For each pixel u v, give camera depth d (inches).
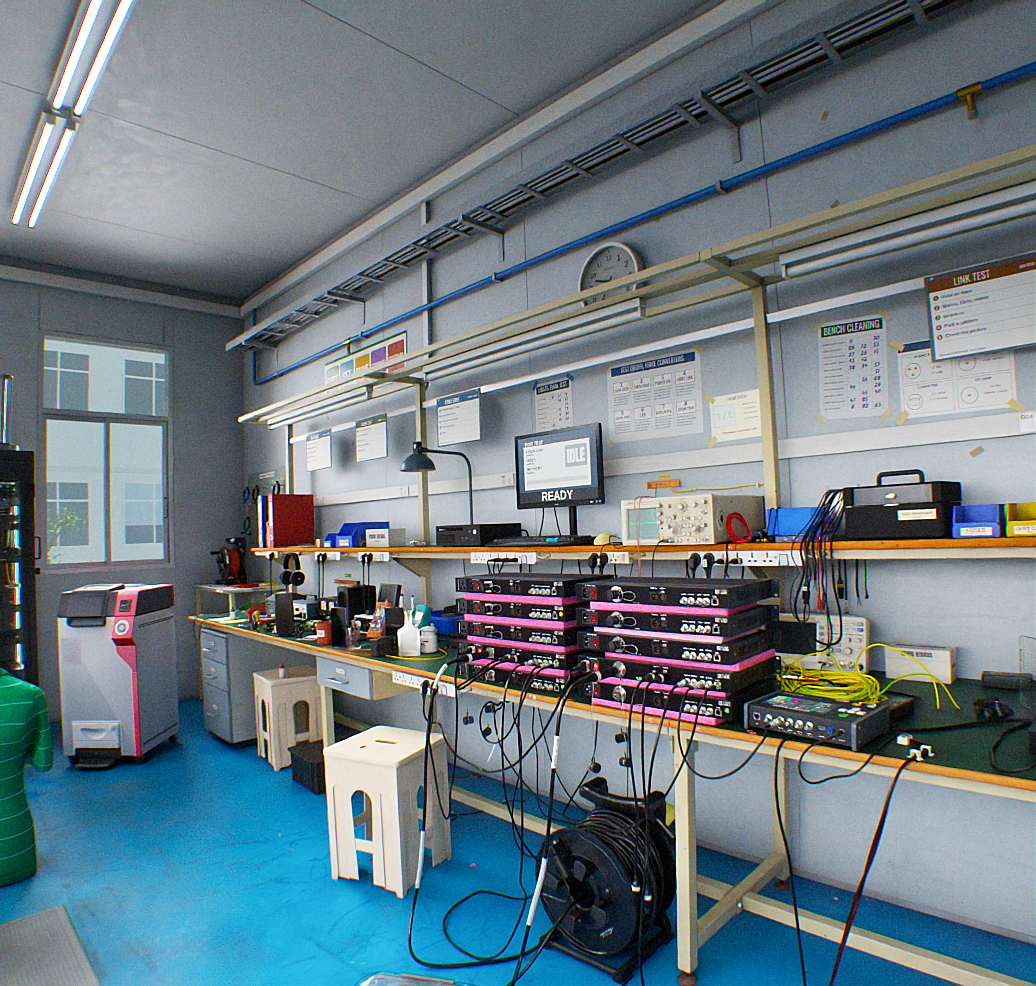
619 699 65.06
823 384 80.07
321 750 121.54
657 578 70.91
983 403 67.48
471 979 64.66
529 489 106.66
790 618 75.60
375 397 142.91
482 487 123.45
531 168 102.62
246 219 151.85
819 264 68.37
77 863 88.64
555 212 111.76
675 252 95.11
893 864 73.08
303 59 99.26
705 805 91.06
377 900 80.31
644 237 98.93
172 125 113.20
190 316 193.52
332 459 163.96
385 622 104.75
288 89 106.28
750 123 86.35
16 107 103.58
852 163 76.95
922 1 65.79
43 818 103.50
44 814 105.10
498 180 121.91
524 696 70.31
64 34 88.84
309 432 172.70
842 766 50.42
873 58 74.70
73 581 167.66
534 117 112.58
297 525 162.23
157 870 87.33
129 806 109.30
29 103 102.96
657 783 96.83
